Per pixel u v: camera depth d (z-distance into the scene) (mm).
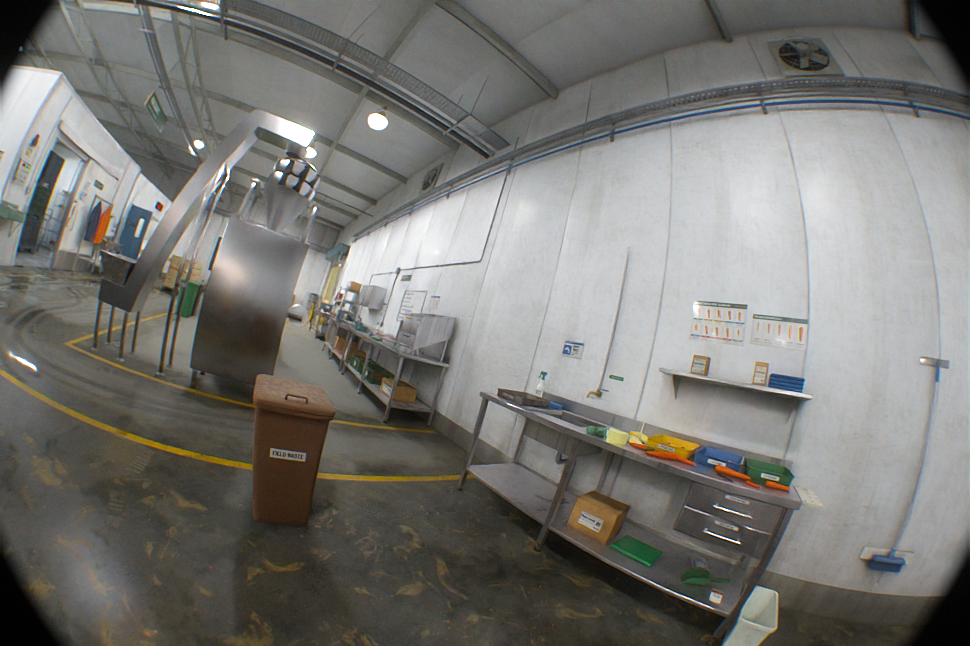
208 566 610
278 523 1128
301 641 527
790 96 1277
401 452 2771
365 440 2759
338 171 8545
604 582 1310
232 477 1274
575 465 2322
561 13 2495
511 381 3150
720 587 901
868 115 689
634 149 2666
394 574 1115
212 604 456
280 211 2638
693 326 1916
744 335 1605
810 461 1013
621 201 2673
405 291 5826
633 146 2682
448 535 1609
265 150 7500
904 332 622
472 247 4440
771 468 1184
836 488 797
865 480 641
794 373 1267
